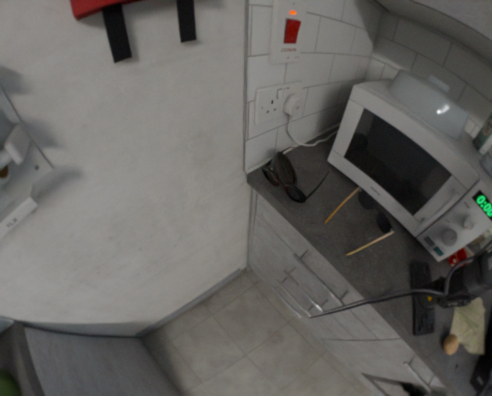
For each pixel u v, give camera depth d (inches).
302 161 21.99
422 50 13.18
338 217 17.74
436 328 10.31
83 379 12.82
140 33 6.42
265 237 28.19
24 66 3.43
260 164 21.32
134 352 29.99
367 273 14.43
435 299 10.00
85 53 5.34
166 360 35.31
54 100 5.70
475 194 8.41
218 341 39.36
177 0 5.53
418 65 15.03
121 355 25.12
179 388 31.19
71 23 3.78
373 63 20.42
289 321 42.38
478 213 8.55
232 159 18.69
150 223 16.99
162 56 8.19
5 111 3.74
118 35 5.33
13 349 6.86
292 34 10.75
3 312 7.58
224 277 44.79
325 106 21.95
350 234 16.68
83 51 5.20
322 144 24.12
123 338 30.43
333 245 16.09
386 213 18.05
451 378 6.61
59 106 6.10
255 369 35.28
